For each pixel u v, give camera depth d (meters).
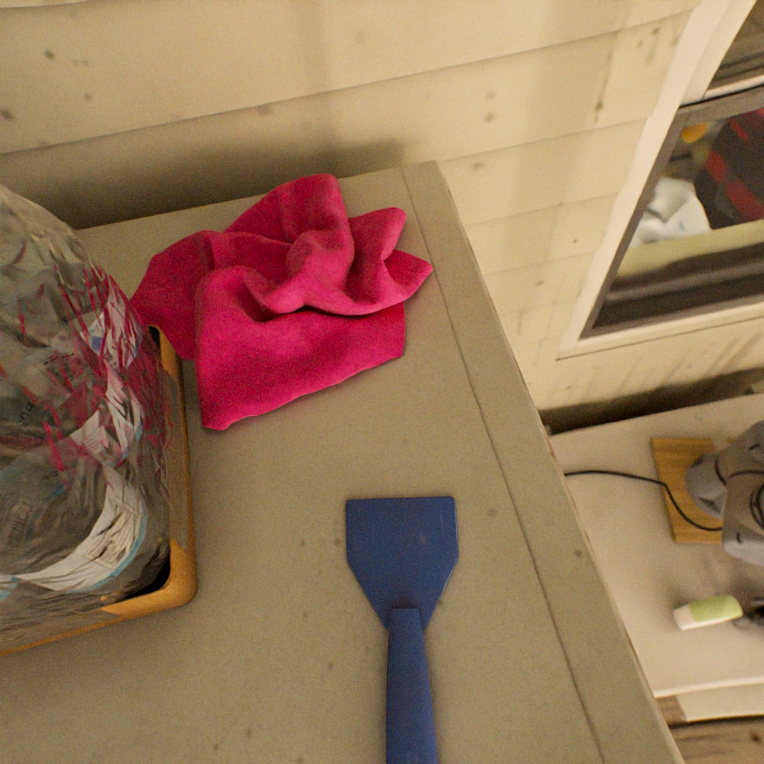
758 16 3.228
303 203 0.512
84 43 0.459
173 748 0.311
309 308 0.461
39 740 0.321
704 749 1.562
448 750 0.299
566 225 0.741
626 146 0.650
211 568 0.360
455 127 0.582
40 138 0.511
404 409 0.407
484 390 0.409
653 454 1.115
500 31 0.507
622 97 0.590
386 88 0.538
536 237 0.748
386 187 0.532
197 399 0.428
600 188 0.691
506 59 0.537
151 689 0.328
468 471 0.378
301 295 0.423
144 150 0.545
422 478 0.378
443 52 0.512
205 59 0.482
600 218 0.742
